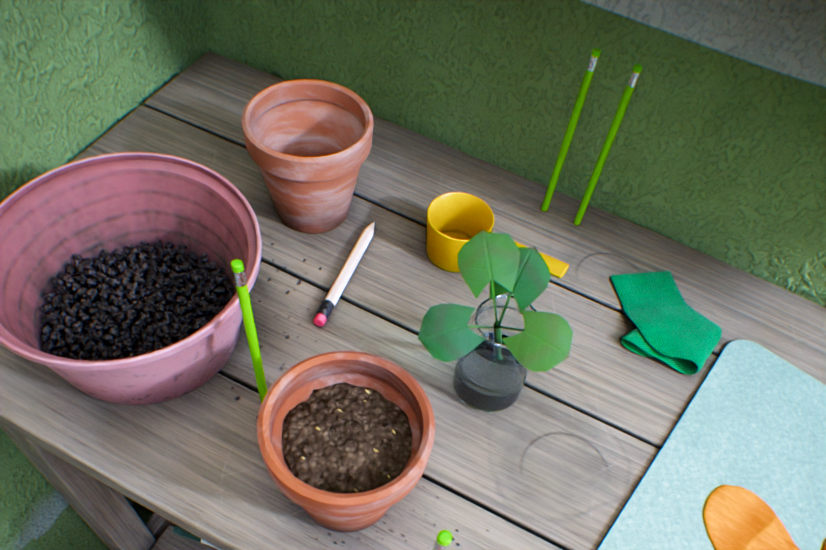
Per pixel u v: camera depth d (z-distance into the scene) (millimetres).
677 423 623
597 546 556
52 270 602
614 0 594
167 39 792
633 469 595
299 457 468
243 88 815
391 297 670
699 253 737
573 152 737
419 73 751
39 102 673
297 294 662
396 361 632
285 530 540
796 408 638
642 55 620
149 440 570
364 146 619
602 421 623
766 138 623
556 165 696
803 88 577
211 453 568
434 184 756
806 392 649
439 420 604
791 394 646
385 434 483
